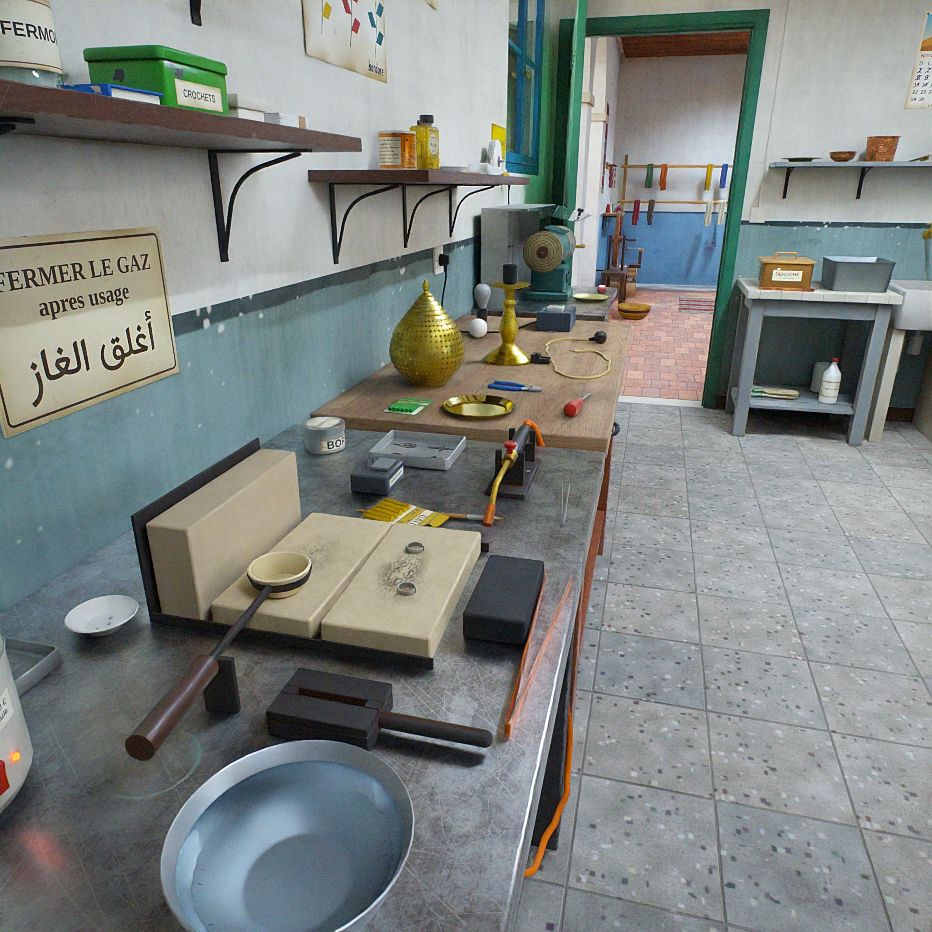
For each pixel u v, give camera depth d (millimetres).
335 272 1497
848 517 2974
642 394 4732
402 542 853
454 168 1908
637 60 8929
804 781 1649
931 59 3559
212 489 790
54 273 788
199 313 1056
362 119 1556
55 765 562
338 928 373
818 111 3754
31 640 716
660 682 1977
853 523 2921
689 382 5030
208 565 738
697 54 8593
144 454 967
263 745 583
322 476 1124
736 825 1534
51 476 816
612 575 2522
